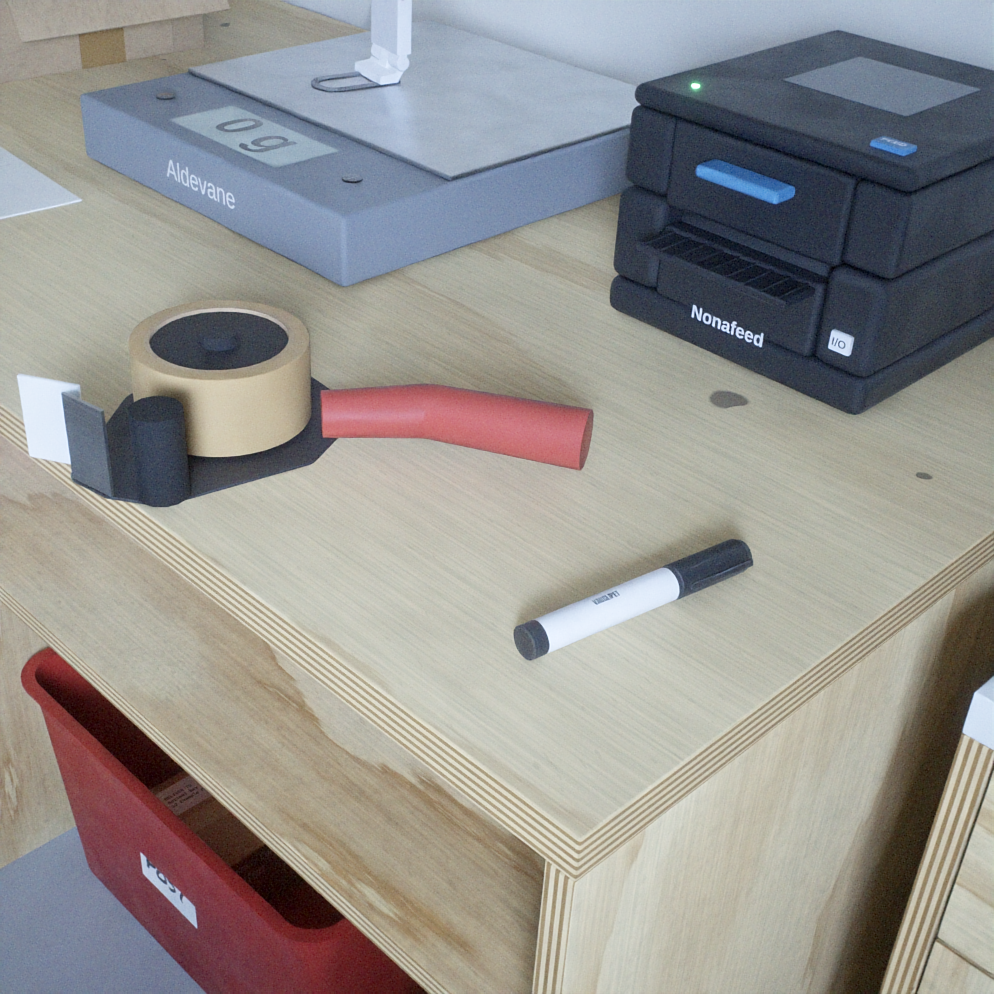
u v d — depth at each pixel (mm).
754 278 819
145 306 924
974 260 849
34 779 1642
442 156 1018
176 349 768
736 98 842
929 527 745
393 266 977
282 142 1037
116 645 933
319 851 791
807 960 846
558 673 631
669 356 898
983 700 631
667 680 630
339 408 751
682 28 1241
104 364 855
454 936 745
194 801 1630
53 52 1323
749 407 846
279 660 928
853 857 822
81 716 1599
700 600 681
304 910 1629
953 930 696
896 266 779
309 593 672
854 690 698
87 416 710
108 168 1132
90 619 955
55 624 949
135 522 736
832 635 663
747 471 784
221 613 967
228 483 746
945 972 710
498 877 781
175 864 1408
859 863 836
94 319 905
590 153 1077
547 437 741
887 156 766
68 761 1530
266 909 1259
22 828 1662
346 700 642
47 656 1536
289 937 1234
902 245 772
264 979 1358
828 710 684
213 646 937
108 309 918
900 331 817
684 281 884
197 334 784
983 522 751
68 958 1563
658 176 873
